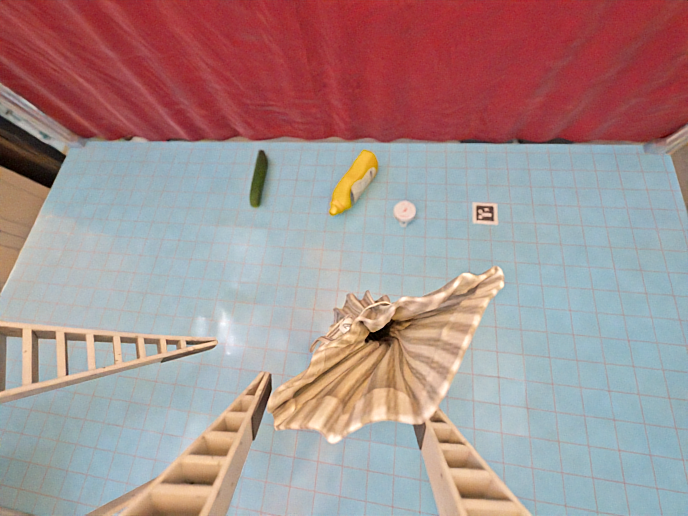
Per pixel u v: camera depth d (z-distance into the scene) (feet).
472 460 0.281
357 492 1.725
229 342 2.113
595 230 2.048
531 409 1.751
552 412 1.733
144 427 1.995
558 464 1.650
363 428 1.829
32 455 2.027
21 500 1.941
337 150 2.547
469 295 0.364
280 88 2.115
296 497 1.755
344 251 2.232
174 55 1.934
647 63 1.657
